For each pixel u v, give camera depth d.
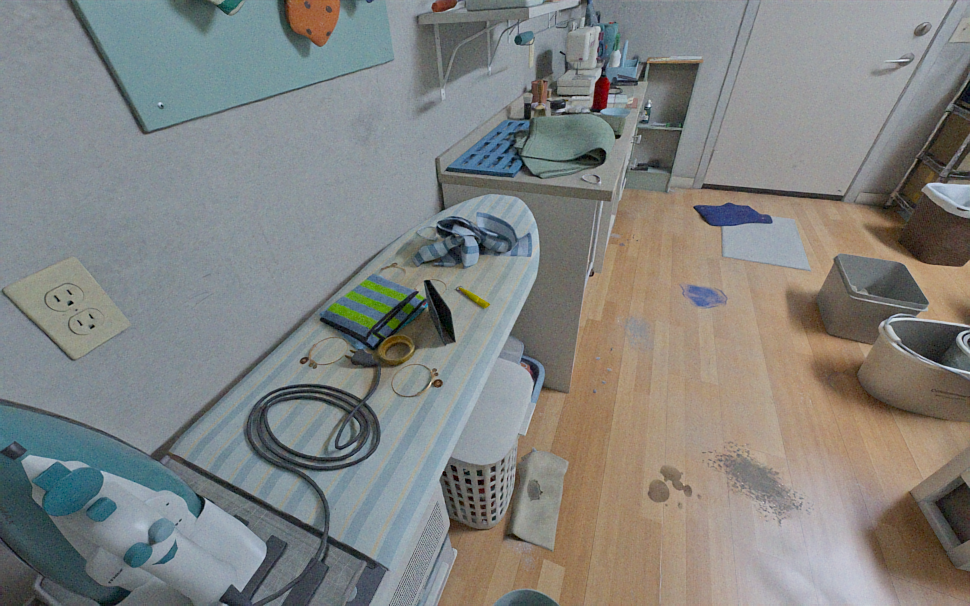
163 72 0.501
